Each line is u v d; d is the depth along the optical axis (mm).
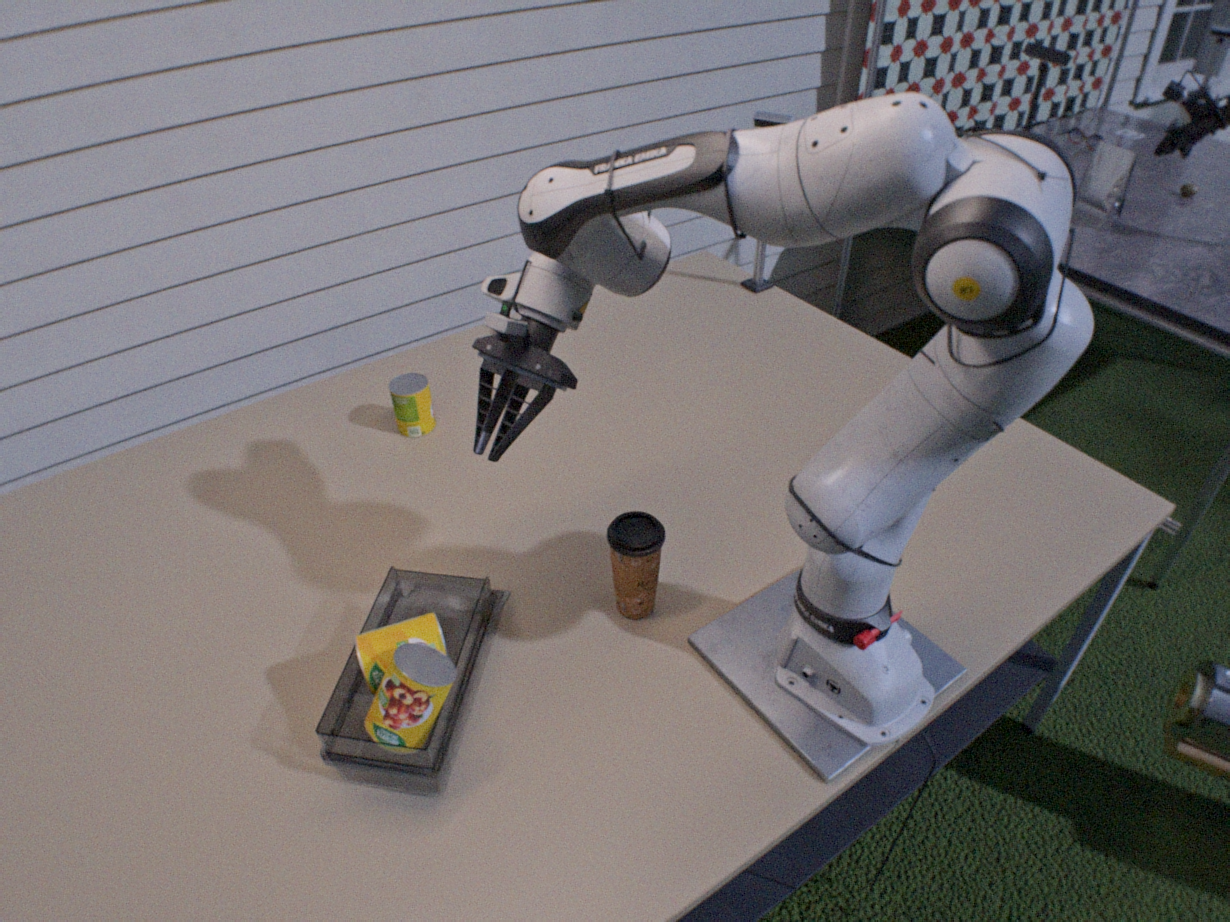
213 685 1093
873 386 1647
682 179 699
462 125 1765
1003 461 1448
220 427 1578
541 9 1724
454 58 1668
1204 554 2210
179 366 1676
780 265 2626
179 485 1438
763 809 944
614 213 754
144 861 892
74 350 1531
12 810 935
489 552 1294
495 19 1678
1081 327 642
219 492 1421
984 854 1572
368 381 1698
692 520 1344
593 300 1961
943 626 1154
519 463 1471
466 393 1654
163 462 1492
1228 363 3014
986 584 1216
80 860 889
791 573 1245
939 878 1539
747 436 1522
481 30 1672
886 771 1486
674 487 1411
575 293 918
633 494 1398
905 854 1581
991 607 1179
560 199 777
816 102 2333
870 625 975
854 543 817
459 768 994
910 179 619
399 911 854
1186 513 2348
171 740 1022
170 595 1226
